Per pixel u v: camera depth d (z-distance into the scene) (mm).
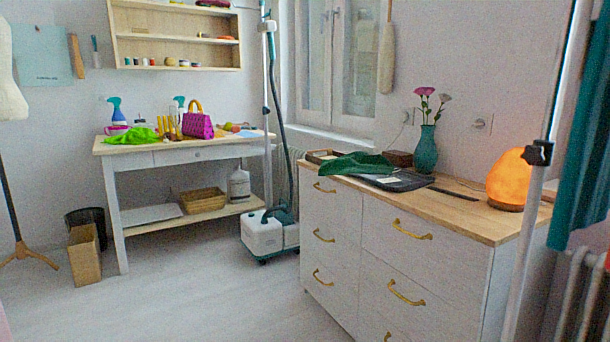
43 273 1971
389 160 1471
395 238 1082
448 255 909
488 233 812
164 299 1731
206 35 2325
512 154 930
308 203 1566
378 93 1648
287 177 2422
